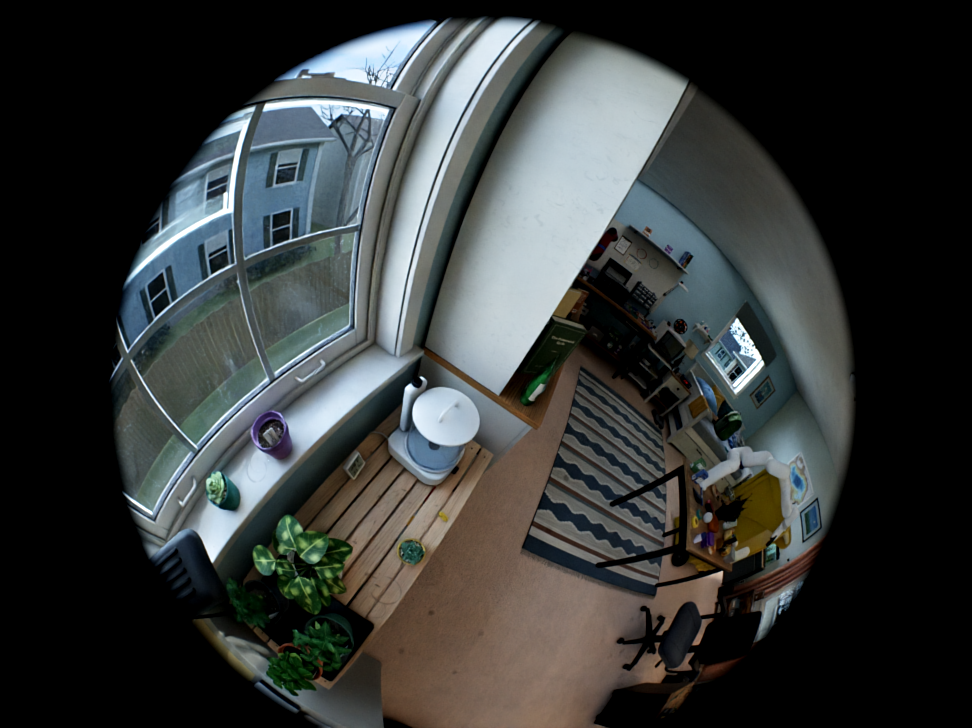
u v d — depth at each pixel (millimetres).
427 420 499
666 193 1412
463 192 390
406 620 703
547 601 959
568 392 2222
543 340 710
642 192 1692
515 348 592
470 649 670
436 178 300
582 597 1008
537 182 329
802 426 994
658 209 1723
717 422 2147
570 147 250
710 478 884
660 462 2125
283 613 201
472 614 823
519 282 485
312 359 446
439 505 617
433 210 348
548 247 410
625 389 2775
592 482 1629
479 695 434
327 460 577
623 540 1363
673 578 1190
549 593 998
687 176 769
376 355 611
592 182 284
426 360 769
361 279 445
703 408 1997
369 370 573
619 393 2638
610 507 1530
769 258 578
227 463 269
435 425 498
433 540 545
